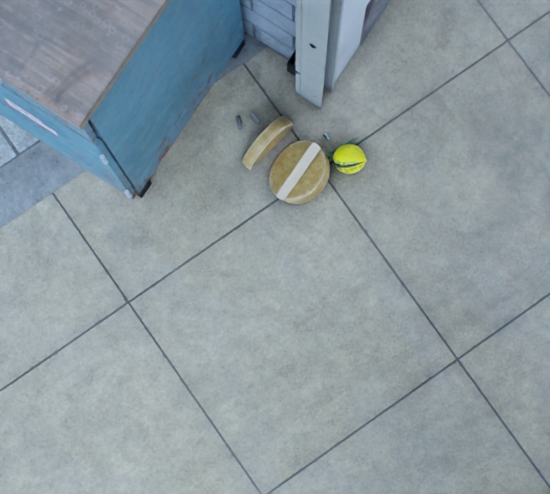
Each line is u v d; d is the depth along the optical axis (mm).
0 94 2429
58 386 2793
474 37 2890
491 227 2832
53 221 2841
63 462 2772
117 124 2299
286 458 2770
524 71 2878
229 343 2803
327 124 2866
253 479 2764
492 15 2896
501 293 2813
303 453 2771
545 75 2877
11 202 2847
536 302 2810
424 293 2814
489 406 2781
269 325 2808
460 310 2809
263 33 2812
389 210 2839
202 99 2819
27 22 2073
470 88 2874
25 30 2072
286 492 2760
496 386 2787
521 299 2811
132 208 2844
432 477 2762
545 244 2827
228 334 2806
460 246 2827
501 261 2822
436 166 2851
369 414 2781
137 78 2242
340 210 2840
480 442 2771
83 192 2849
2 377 2797
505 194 2842
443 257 2824
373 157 2855
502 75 2878
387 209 2839
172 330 2808
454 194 2843
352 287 2817
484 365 2793
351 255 2827
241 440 2775
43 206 2846
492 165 2851
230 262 2826
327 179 2812
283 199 2811
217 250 2830
